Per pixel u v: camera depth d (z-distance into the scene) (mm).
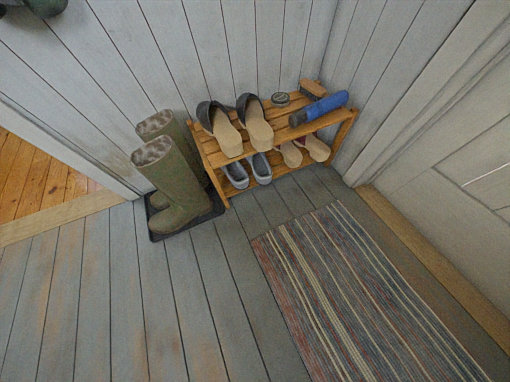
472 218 469
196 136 557
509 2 253
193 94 523
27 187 849
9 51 323
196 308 549
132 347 508
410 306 513
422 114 413
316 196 732
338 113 556
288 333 504
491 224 438
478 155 416
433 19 335
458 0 300
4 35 308
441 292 534
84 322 547
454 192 482
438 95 373
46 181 867
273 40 495
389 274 559
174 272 608
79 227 720
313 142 702
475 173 433
